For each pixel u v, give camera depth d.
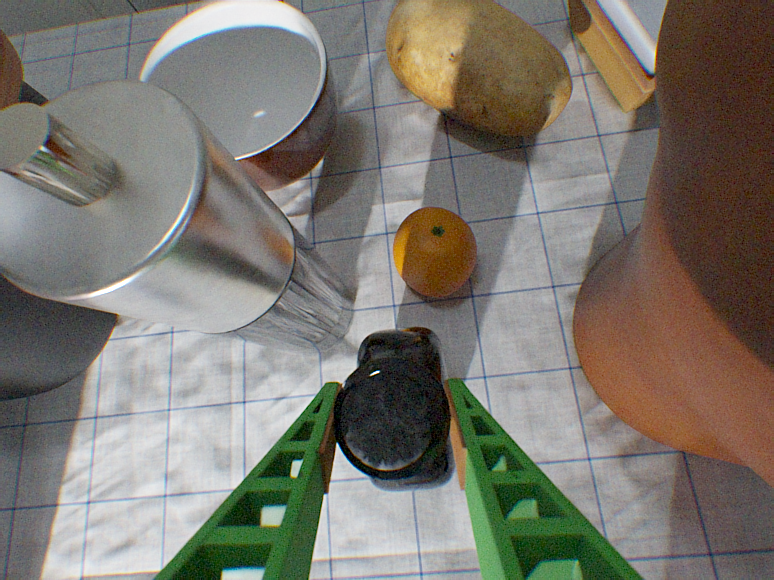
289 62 0.254
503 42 0.206
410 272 0.204
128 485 0.230
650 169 0.244
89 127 0.089
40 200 0.085
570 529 0.062
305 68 0.251
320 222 0.258
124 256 0.080
